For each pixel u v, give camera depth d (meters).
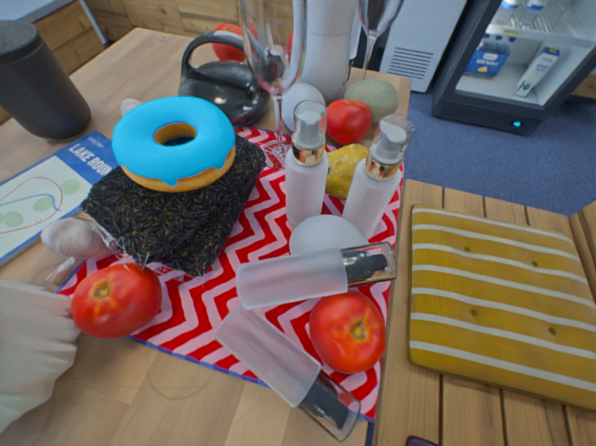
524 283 0.538
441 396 0.481
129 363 0.232
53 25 1.271
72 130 0.364
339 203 0.330
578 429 0.456
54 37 1.287
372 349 0.199
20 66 0.292
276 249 0.293
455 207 0.698
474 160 1.436
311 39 0.345
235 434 0.209
